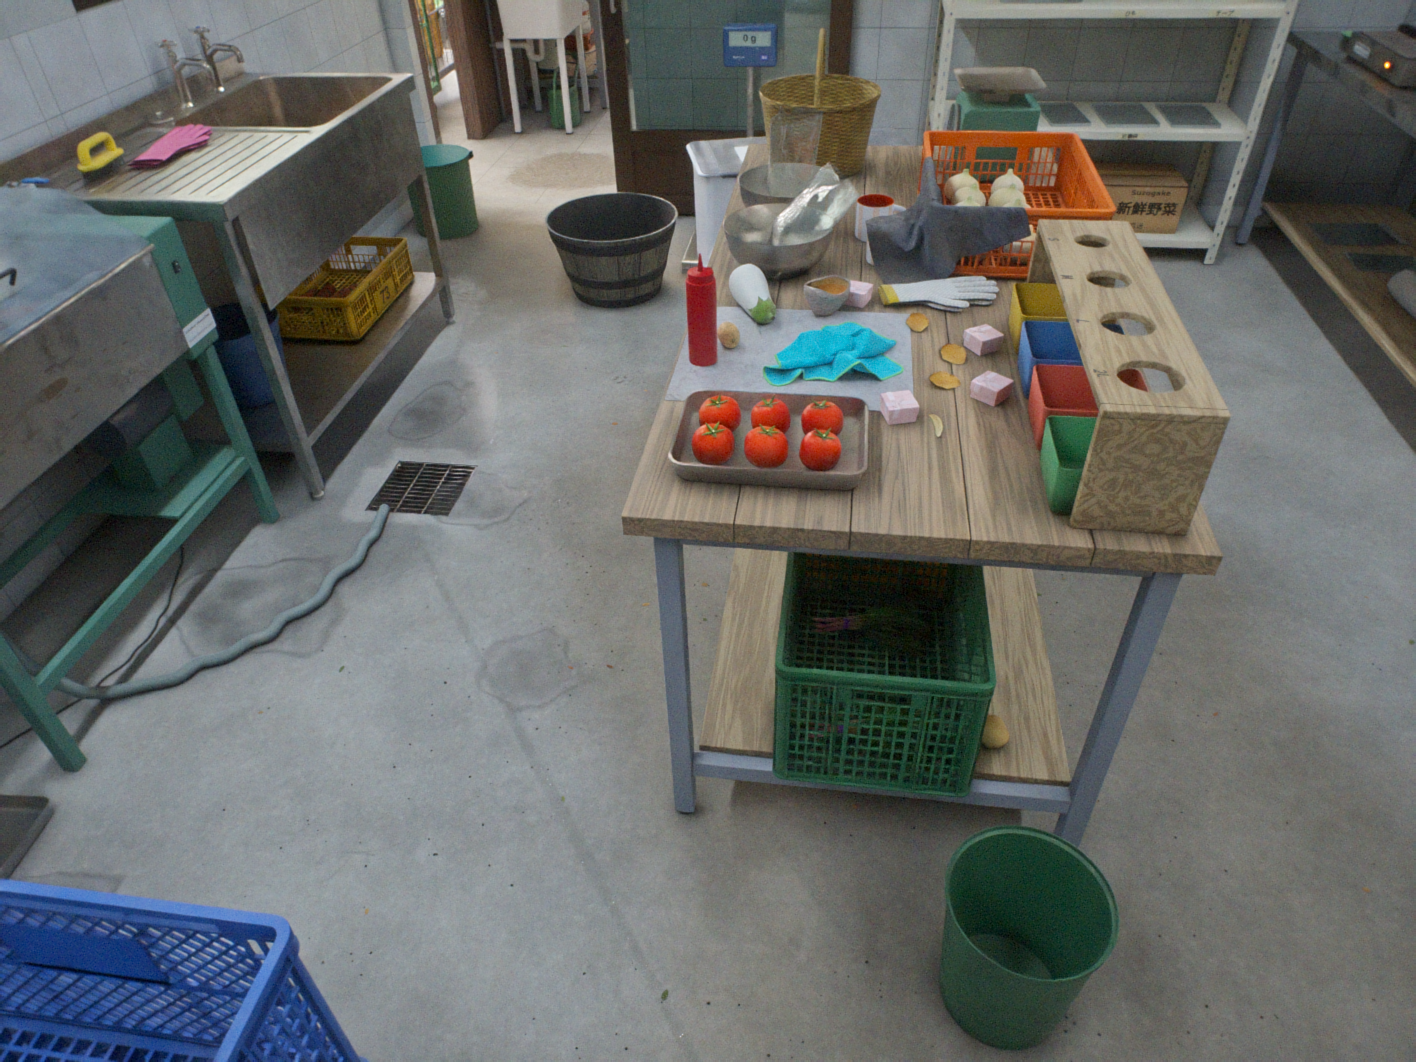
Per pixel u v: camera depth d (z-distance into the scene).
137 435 2.367
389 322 3.305
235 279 2.404
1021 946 1.717
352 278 3.576
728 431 1.509
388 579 2.555
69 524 2.453
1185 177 4.149
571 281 3.809
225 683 2.278
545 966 1.717
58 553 2.633
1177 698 2.156
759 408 1.558
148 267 2.175
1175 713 2.123
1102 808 1.938
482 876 1.861
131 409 2.353
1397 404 3.079
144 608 2.493
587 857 1.886
